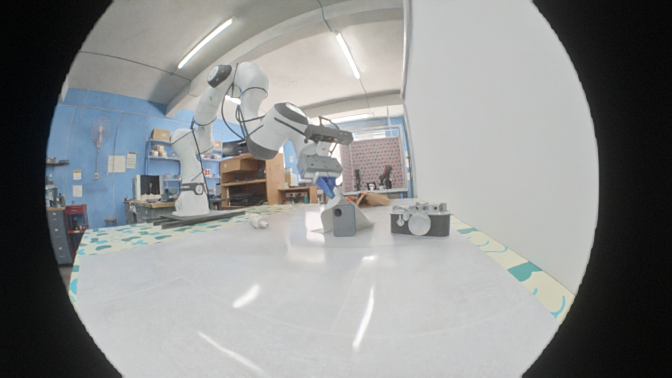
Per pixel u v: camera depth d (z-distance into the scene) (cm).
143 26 62.3
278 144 50.1
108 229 29.9
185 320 9.4
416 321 10.1
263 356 7.8
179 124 305.1
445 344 6.4
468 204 32.8
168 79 191.7
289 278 21.0
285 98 372.9
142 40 82.1
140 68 127.2
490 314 6.7
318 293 17.2
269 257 28.7
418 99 70.0
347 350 8.5
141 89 174.5
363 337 9.7
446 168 48.2
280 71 266.9
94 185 113.3
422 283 15.7
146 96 202.1
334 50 221.8
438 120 49.1
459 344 5.7
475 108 23.8
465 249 20.7
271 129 46.4
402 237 33.7
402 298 14.0
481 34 12.1
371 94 373.1
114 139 154.3
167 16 74.7
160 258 21.7
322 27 146.3
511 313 5.1
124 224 173.5
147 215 88.0
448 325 8.2
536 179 9.8
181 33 114.5
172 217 57.1
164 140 250.3
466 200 34.0
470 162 30.6
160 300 10.7
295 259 27.8
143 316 6.9
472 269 14.7
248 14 128.2
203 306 12.5
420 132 80.0
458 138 35.7
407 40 52.9
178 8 73.4
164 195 94.5
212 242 36.2
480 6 7.7
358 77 289.9
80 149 74.1
